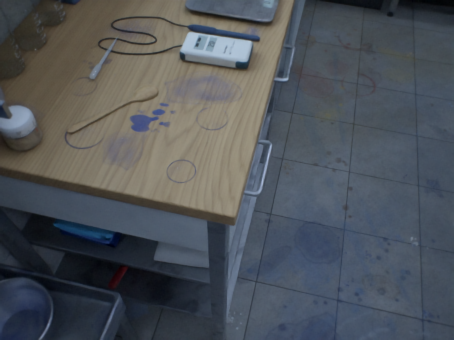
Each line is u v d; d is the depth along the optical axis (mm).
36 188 783
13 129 710
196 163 752
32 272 1047
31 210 867
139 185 720
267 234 1651
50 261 1352
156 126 801
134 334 1253
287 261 1587
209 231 764
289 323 1451
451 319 1480
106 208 785
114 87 860
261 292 1512
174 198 707
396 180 1831
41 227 1139
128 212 778
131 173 734
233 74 897
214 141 784
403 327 1457
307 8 2584
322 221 1696
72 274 1358
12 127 709
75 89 853
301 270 1568
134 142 776
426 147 1949
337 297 1512
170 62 912
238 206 706
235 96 857
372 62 2300
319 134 1973
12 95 836
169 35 968
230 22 1007
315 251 1616
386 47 2383
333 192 1781
